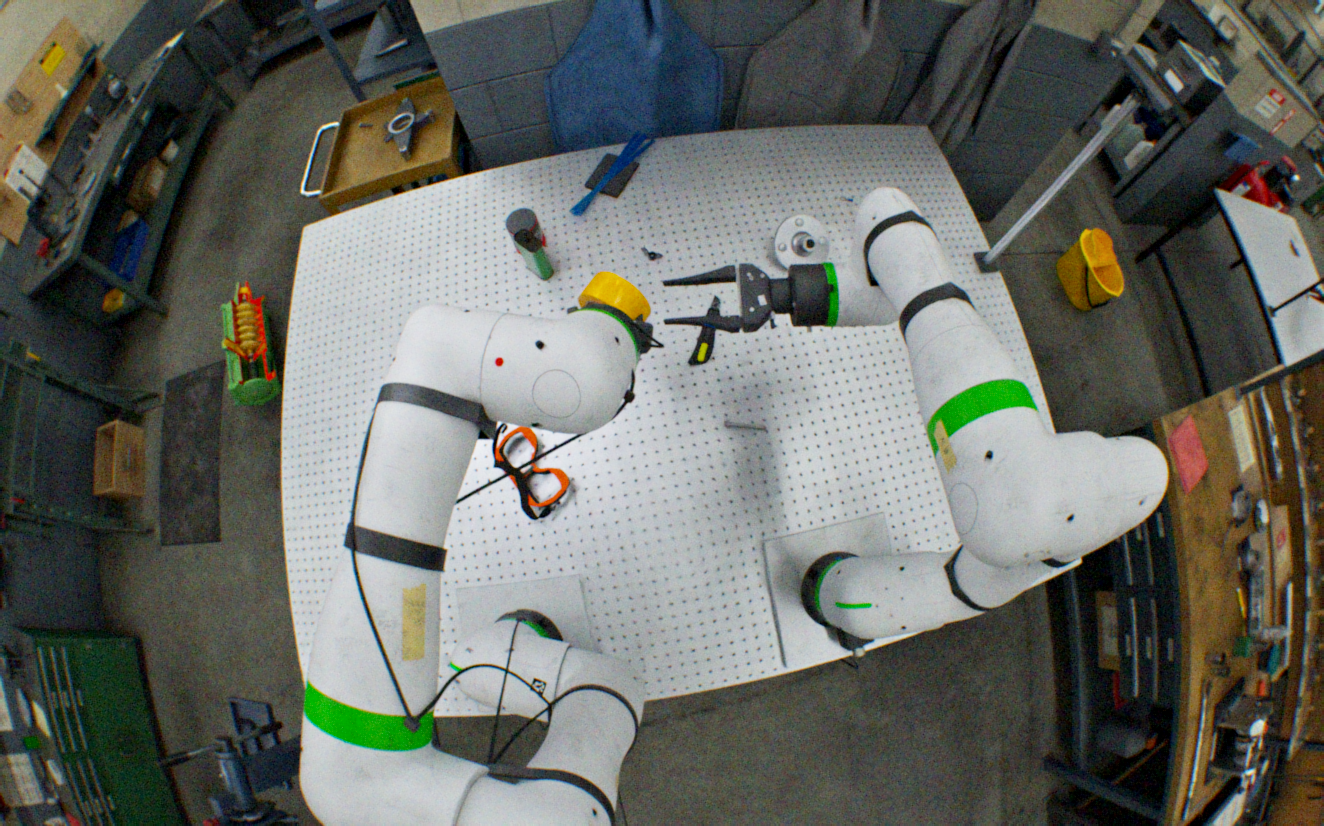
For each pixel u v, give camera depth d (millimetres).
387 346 1102
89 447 1774
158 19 1848
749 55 1206
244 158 2432
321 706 306
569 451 1036
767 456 1032
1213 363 2020
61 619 1210
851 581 734
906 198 639
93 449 1810
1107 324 2070
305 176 1283
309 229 1207
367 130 1388
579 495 1012
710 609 950
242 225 2263
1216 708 730
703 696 1662
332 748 292
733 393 1068
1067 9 924
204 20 1853
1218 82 1227
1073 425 1923
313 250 1185
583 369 426
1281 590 819
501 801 321
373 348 1101
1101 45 997
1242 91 1001
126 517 1775
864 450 1034
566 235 1175
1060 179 803
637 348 570
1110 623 1390
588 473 1024
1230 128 1198
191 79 2536
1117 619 1221
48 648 861
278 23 2578
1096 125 2259
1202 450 973
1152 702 967
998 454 395
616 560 977
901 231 594
